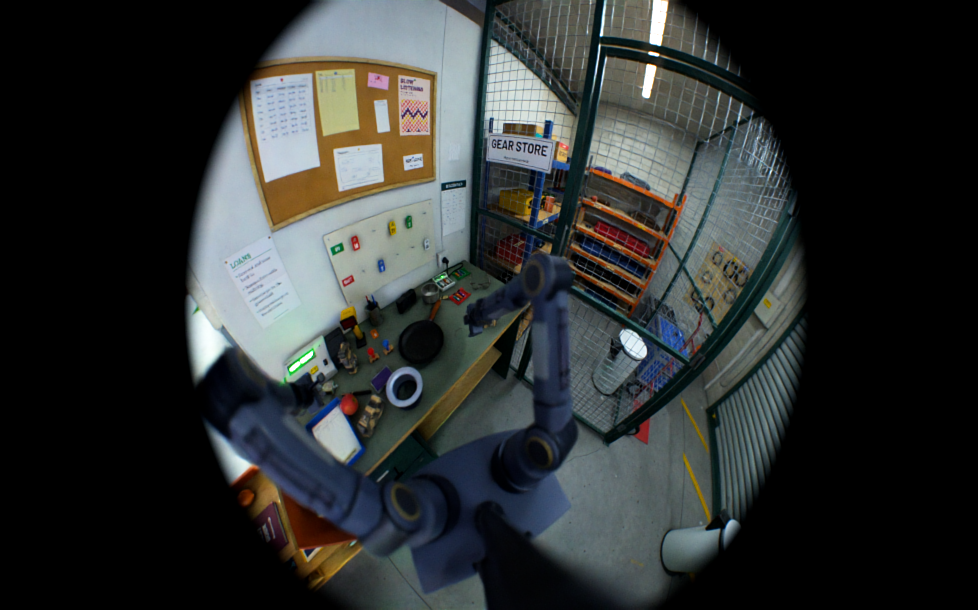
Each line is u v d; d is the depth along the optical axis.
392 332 0.838
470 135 0.946
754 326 1.018
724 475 0.700
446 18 0.452
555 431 0.333
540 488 0.405
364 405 0.564
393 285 0.959
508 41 0.798
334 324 0.712
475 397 1.542
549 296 0.345
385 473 0.523
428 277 1.173
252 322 0.358
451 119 0.797
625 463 1.135
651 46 0.296
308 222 0.476
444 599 0.469
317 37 0.194
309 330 0.600
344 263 0.661
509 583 0.051
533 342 0.371
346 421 0.496
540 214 1.288
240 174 0.204
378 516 0.181
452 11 0.444
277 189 0.329
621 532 0.748
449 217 1.111
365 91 0.424
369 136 0.530
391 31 0.354
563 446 0.317
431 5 0.373
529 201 1.158
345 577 0.384
